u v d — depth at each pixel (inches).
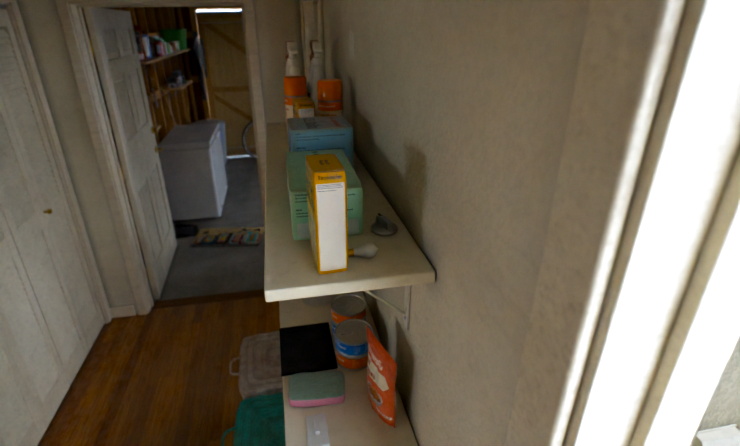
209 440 83.08
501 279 16.39
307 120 37.74
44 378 86.09
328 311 44.36
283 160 42.71
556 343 12.33
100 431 85.14
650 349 11.60
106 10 104.24
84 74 92.90
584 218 10.72
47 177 93.69
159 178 141.53
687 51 8.21
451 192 20.54
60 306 94.33
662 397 11.91
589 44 10.00
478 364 19.12
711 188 9.66
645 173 9.42
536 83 13.08
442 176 21.50
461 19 17.76
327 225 22.05
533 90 13.27
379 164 34.87
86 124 97.55
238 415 61.55
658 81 8.64
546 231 13.26
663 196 9.49
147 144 129.89
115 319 117.84
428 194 23.81
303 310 44.55
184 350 106.34
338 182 21.25
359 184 26.61
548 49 12.35
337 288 22.63
